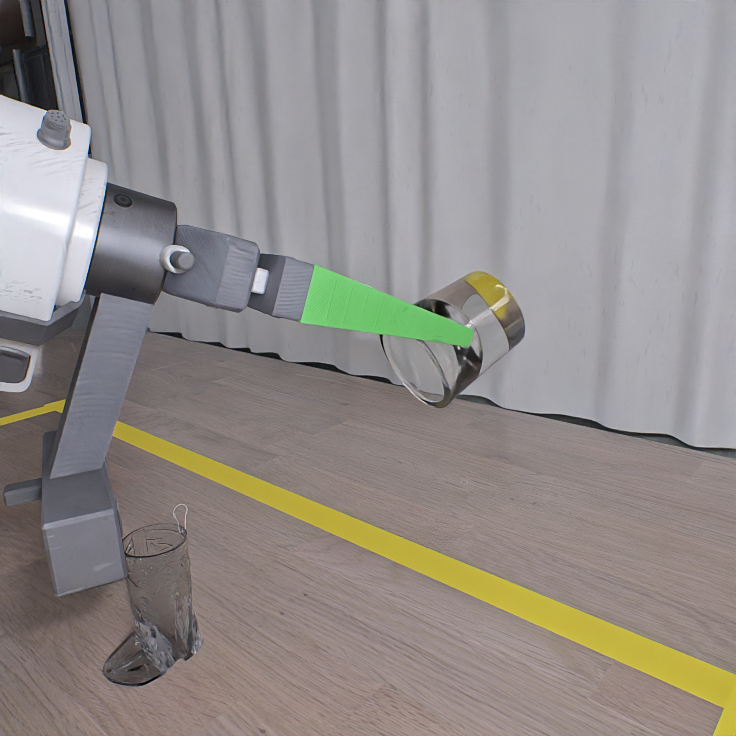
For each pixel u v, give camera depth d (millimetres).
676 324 635
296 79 879
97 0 1139
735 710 325
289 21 861
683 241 612
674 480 567
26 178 226
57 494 258
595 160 643
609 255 653
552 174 666
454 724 324
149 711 340
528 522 509
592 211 658
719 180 568
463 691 344
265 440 696
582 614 400
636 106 598
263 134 941
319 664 368
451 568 453
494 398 781
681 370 639
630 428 677
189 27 988
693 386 624
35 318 251
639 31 581
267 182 958
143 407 820
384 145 799
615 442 652
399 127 775
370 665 366
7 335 254
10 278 233
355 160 836
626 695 337
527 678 351
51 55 1200
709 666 354
